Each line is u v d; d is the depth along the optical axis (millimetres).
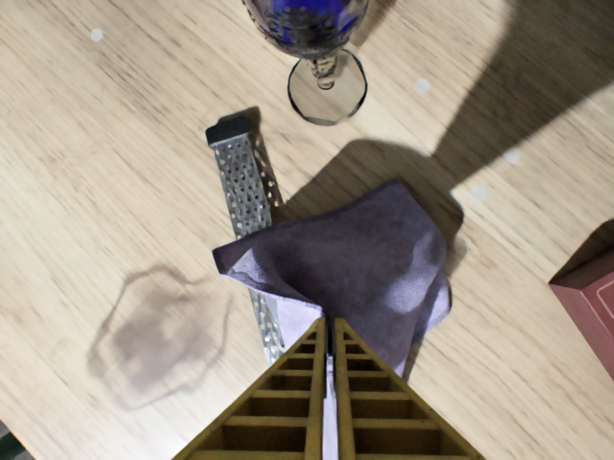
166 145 268
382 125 251
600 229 234
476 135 244
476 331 240
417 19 251
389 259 214
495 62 245
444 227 245
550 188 238
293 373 123
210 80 266
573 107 238
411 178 248
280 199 257
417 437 93
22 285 277
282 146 258
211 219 262
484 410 238
